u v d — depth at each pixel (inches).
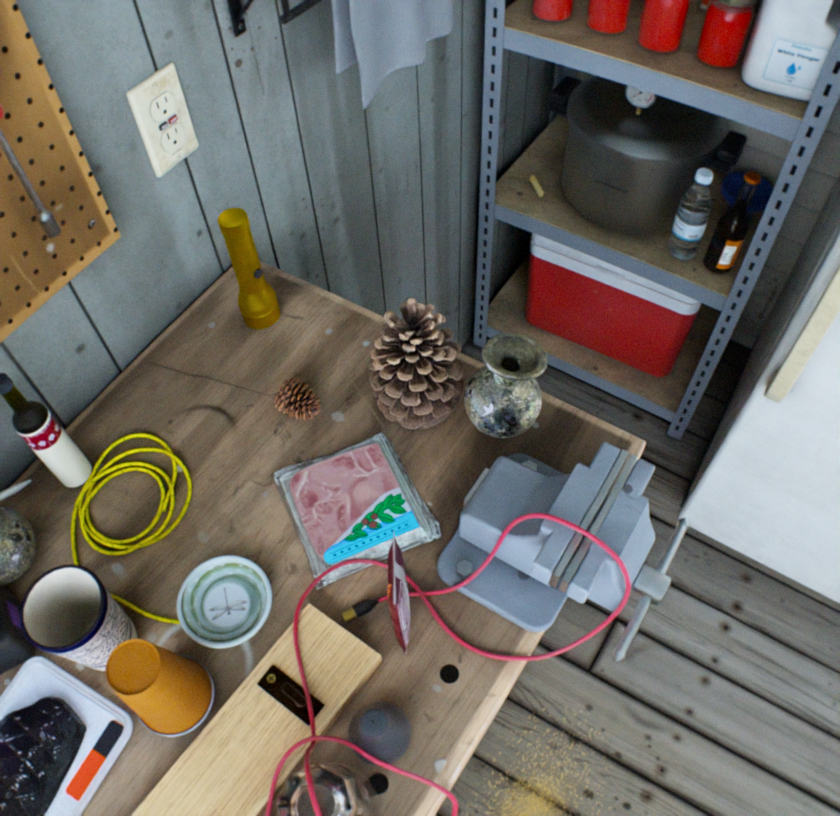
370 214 49.26
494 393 29.37
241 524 29.90
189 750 24.12
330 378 33.98
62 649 22.69
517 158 67.95
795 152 42.68
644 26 44.75
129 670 21.78
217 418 32.96
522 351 28.94
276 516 30.05
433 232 59.36
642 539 24.87
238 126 34.23
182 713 23.57
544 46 47.56
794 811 51.48
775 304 67.06
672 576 63.28
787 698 56.45
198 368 34.68
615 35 47.10
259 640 27.08
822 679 57.08
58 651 22.71
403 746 23.42
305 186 41.36
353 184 45.66
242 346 35.35
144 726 25.32
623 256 57.96
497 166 64.63
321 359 34.64
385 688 25.88
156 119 29.31
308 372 34.24
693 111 52.92
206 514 30.23
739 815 51.67
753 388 45.35
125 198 30.29
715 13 41.77
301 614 26.85
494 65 50.94
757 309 73.11
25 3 22.21
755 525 55.01
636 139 51.82
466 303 73.92
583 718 56.83
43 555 29.40
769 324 61.53
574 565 23.07
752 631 59.92
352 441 31.96
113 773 24.36
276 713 24.79
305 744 24.15
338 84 39.36
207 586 27.96
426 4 34.40
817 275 36.38
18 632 26.01
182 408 33.37
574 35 47.18
